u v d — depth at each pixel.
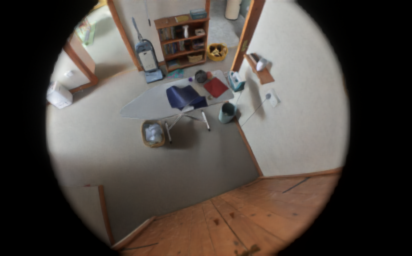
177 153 1.955
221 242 0.549
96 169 1.826
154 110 1.242
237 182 1.814
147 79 2.392
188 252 0.547
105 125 2.101
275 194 0.911
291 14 0.742
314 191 0.640
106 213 1.587
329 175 0.716
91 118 2.145
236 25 3.230
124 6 1.507
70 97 2.223
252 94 1.511
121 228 1.540
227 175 1.849
